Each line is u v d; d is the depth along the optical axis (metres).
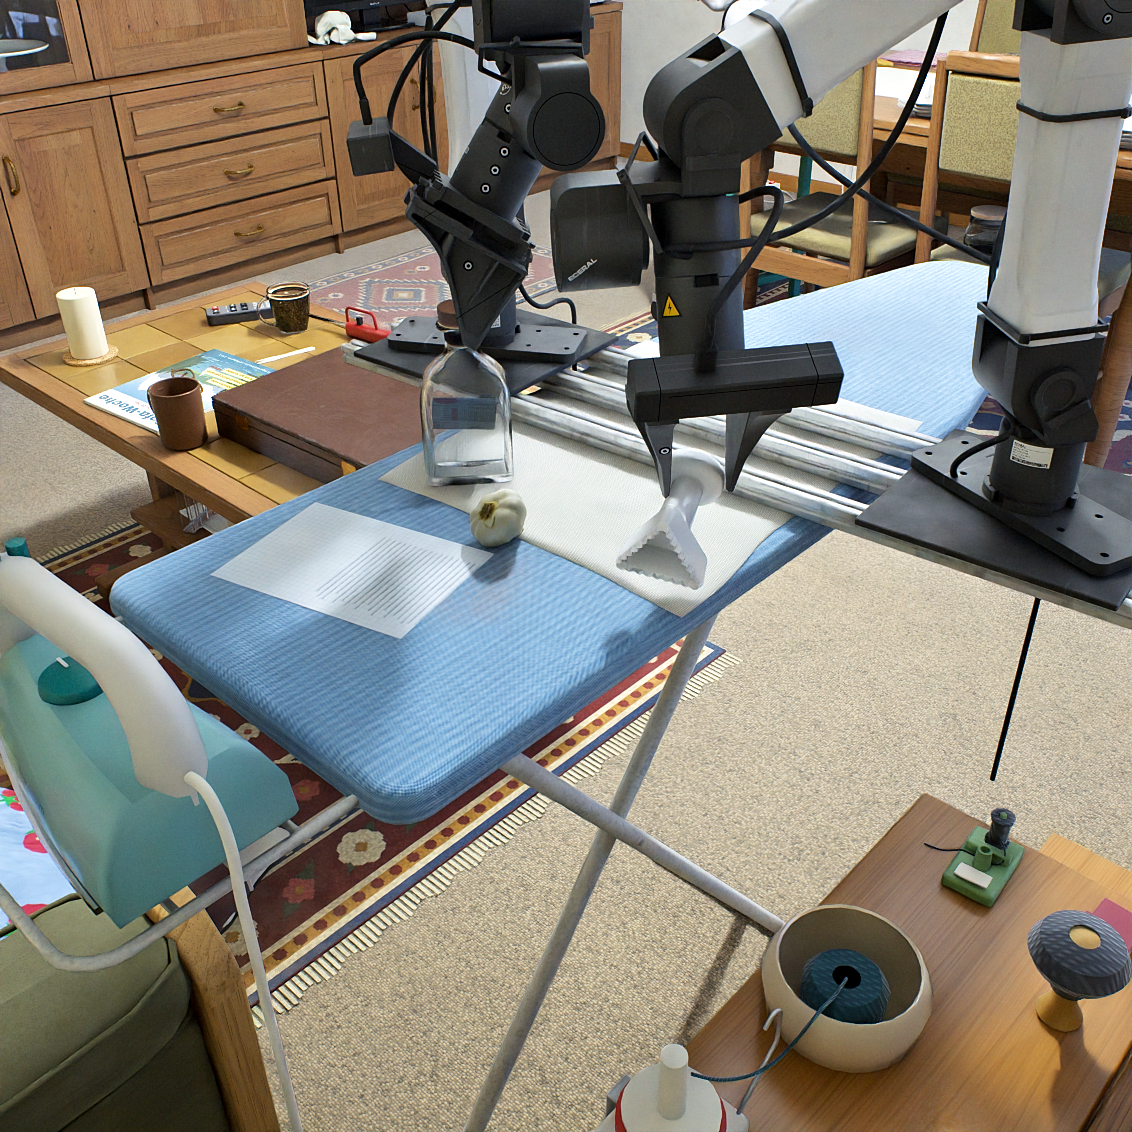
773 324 1.306
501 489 0.908
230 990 0.981
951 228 4.569
